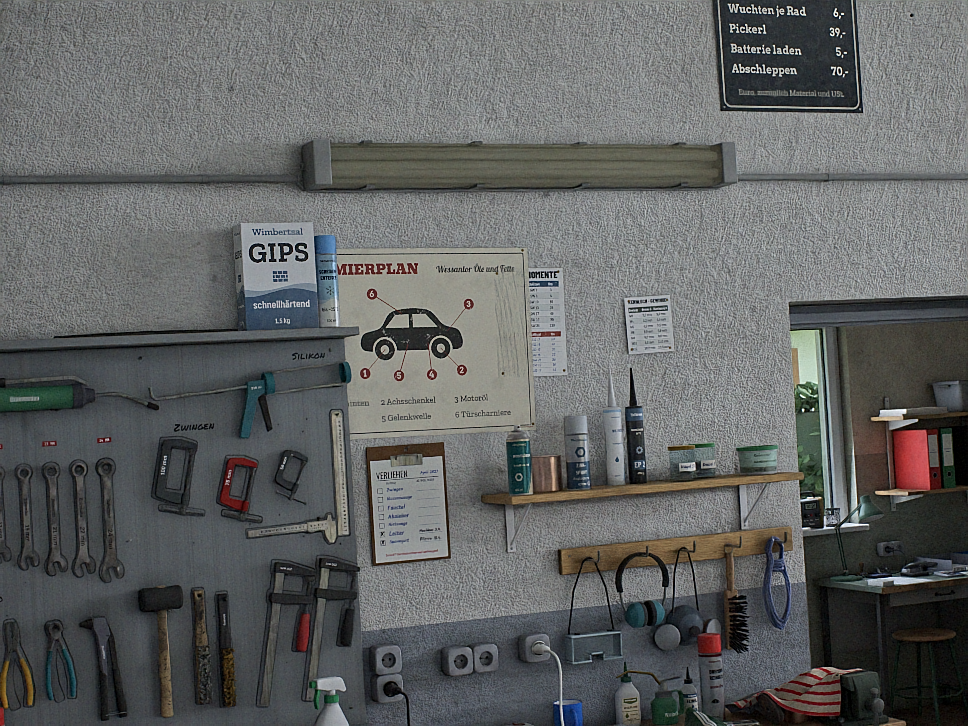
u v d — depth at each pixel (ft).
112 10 14.161
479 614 15.227
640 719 15.529
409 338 15.074
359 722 14.632
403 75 15.181
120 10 14.188
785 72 16.762
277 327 14.222
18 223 13.782
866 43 17.184
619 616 15.777
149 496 14.005
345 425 14.702
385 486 14.899
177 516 14.089
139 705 13.895
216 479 14.233
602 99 15.951
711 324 16.321
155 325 14.189
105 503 13.826
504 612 15.322
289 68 14.761
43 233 13.857
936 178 17.351
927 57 17.473
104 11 14.134
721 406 16.322
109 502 13.839
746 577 16.345
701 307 16.286
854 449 30.709
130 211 14.149
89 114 14.048
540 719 15.414
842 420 30.973
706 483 15.449
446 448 15.170
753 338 16.493
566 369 15.671
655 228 16.117
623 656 15.775
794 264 16.710
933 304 18.512
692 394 16.205
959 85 17.619
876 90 17.206
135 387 13.999
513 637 15.346
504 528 15.359
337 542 14.626
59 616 13.675
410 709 14.934
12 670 13.511
